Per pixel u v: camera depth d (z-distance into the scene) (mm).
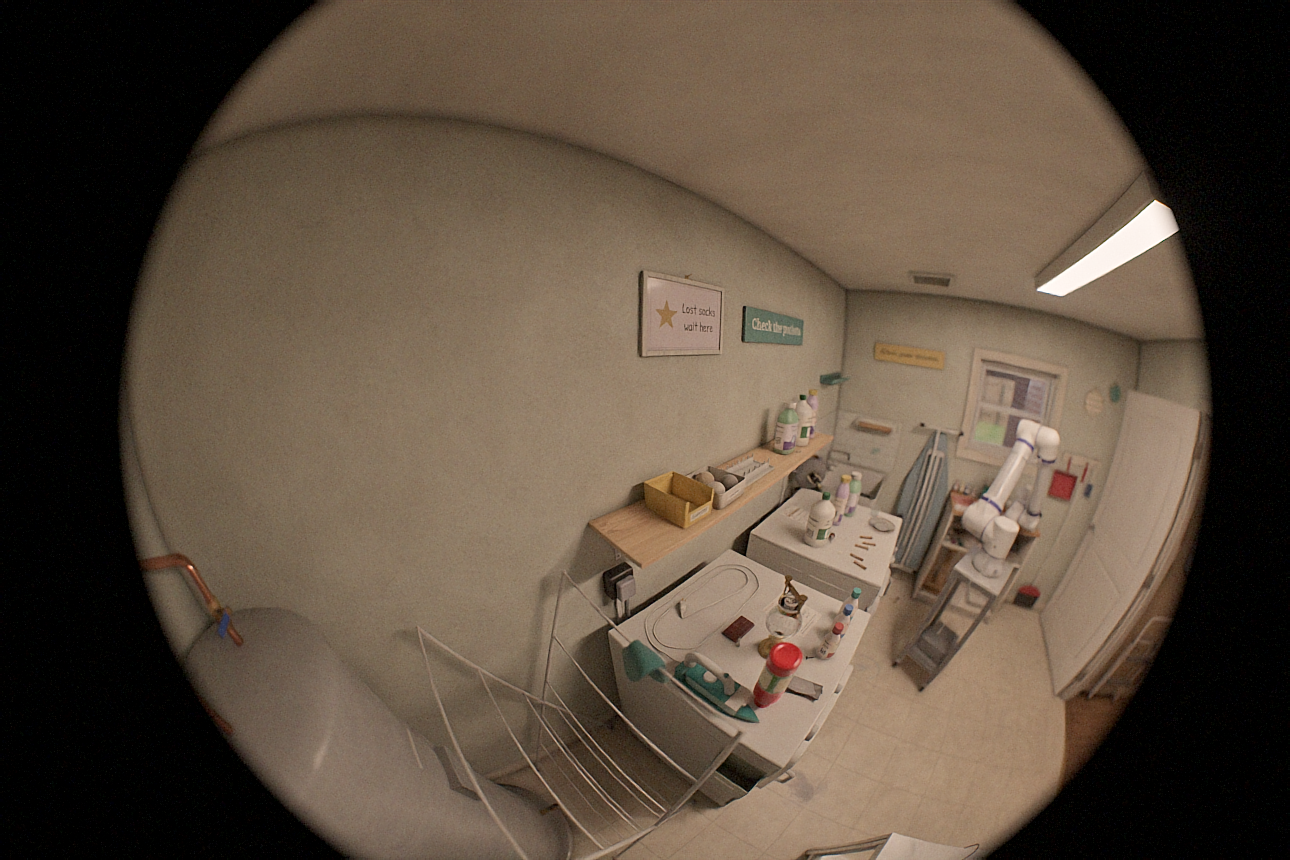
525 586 753
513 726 757
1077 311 740
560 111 440
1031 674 631
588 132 536
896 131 372
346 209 298
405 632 501
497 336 601
